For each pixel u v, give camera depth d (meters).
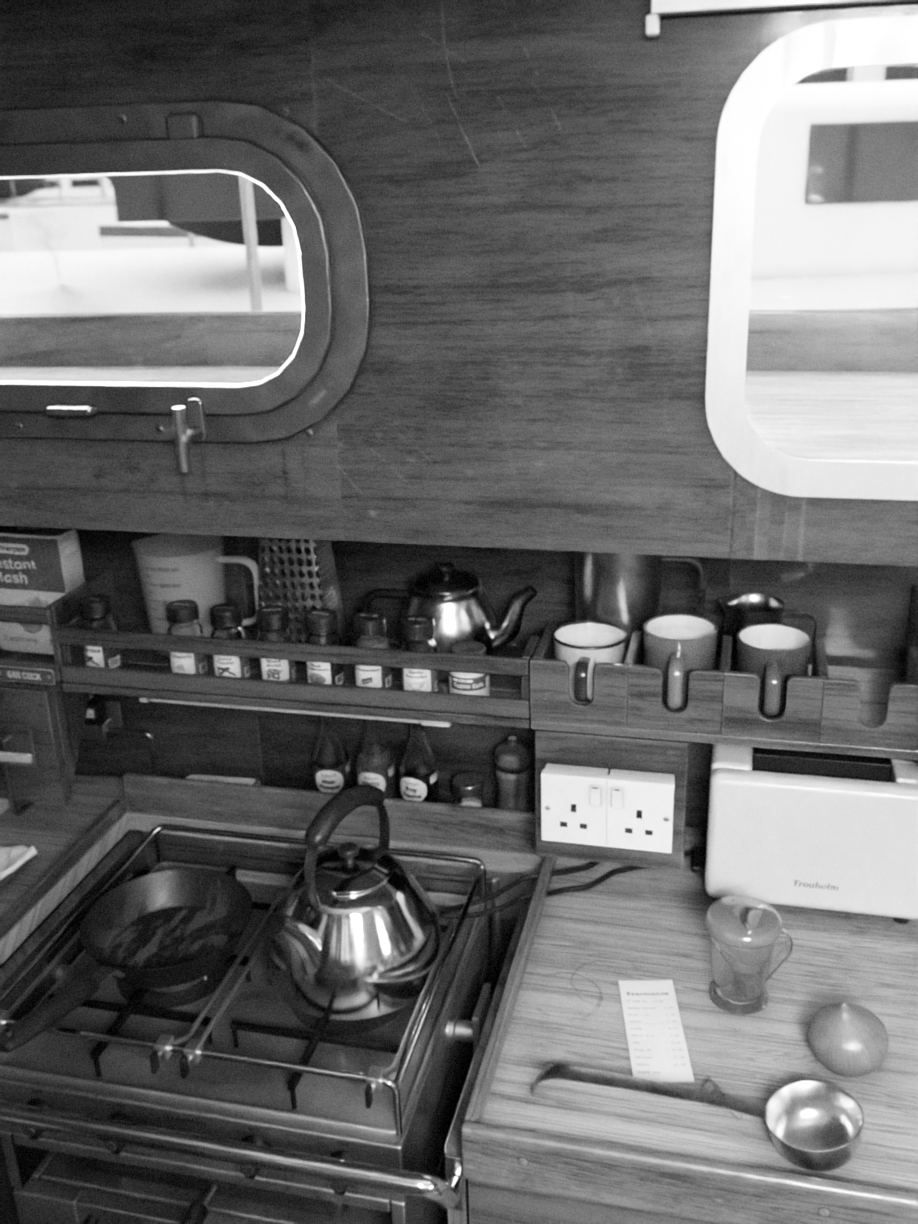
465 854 1.528
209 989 1.354
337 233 0.837
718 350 0.805
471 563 1.505
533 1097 1.113
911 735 1.208
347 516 0.920
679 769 1.284
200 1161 1.206
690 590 1.449
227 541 1.576
